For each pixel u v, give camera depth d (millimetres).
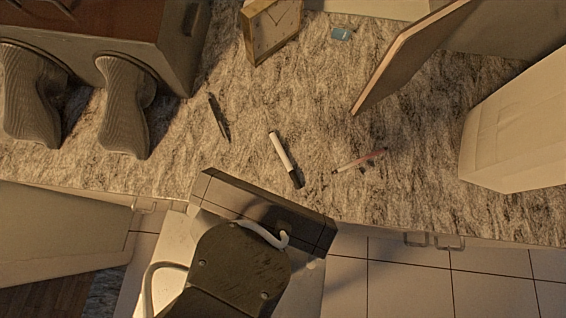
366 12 662
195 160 521
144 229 1323
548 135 358
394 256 1335
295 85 587
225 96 570
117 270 1259
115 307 1209
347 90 589
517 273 1334
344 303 1256
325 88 588
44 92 489
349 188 517
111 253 1108
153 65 454
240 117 556
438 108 584
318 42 628
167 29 426
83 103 550
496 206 518
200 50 585
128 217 1224
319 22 648
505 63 632
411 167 537
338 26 646
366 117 569
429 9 633
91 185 497
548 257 1366
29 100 450
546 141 358
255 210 203
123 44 398
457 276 1317
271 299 127
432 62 624
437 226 501
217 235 151
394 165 536
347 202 508
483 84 610
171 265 168
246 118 556
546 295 1307
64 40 416
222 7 650
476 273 1326
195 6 503
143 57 436
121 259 1188
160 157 520
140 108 463
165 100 561
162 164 516
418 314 1255
